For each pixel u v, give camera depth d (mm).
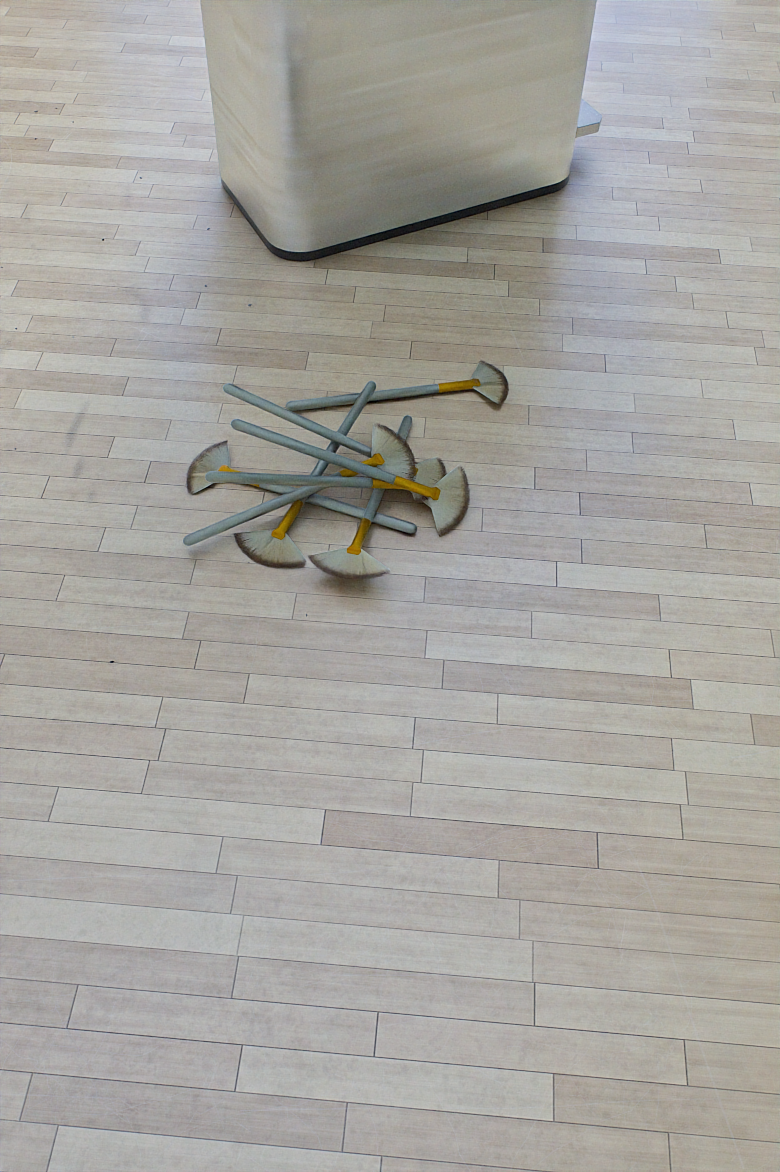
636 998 590
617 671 721
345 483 781
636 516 805
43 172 1068
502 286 971
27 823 646
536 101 976
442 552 781
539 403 879
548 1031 579
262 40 839
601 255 1003
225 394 878
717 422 869
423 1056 570
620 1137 548
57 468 824
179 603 748
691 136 1132
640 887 629
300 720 693
